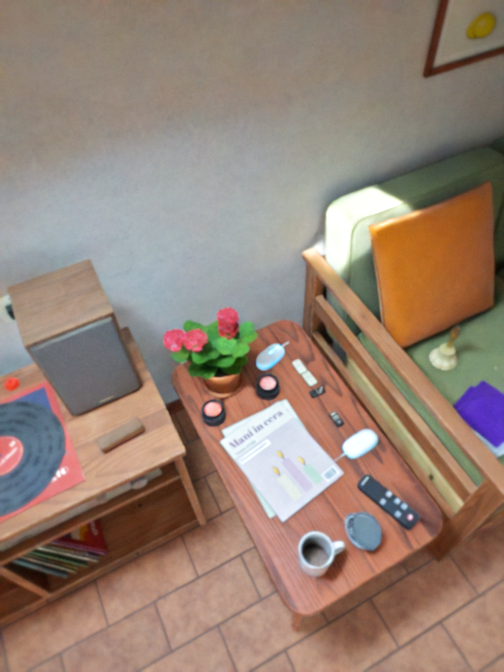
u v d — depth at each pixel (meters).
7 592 1.504
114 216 1.216
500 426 1.383
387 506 1.275
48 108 0.975
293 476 1.342
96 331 1.059
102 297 1.081
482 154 1.538
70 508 1.122
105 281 1.347
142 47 0.975
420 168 1.531
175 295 1.511
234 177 1.300
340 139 1.375
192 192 1.272
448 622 1.505
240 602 1.559
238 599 1.564
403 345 1.537
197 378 1.553
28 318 1.053
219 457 1.393
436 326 1.530
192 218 1.332
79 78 0.962
